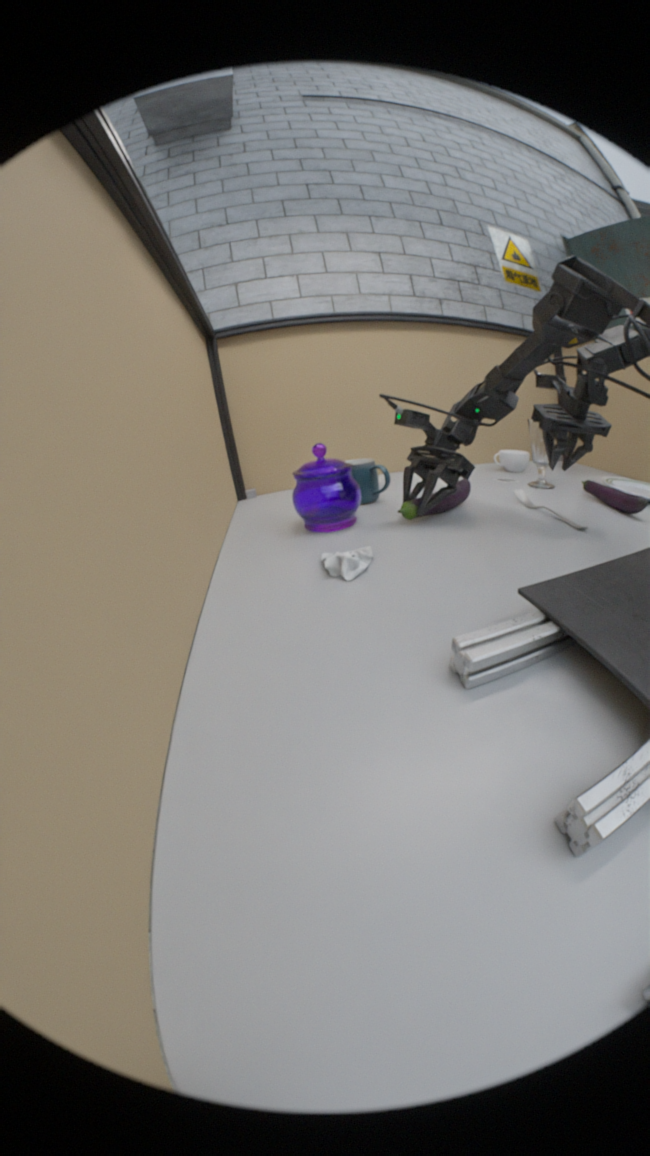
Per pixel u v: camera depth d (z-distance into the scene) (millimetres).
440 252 709
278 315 798
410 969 67
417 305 824
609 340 236
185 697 254
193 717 233
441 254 714
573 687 193
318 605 358
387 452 1004
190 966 69
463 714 200
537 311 221
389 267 742
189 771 187
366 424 952
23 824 61
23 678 93
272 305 777
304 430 932
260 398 864
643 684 135
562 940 53
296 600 375
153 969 62
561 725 169
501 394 394
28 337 89
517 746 167
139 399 263
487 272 751
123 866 101
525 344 289
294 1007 52
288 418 907
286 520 682
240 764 191
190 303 472
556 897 77
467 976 56
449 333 831
